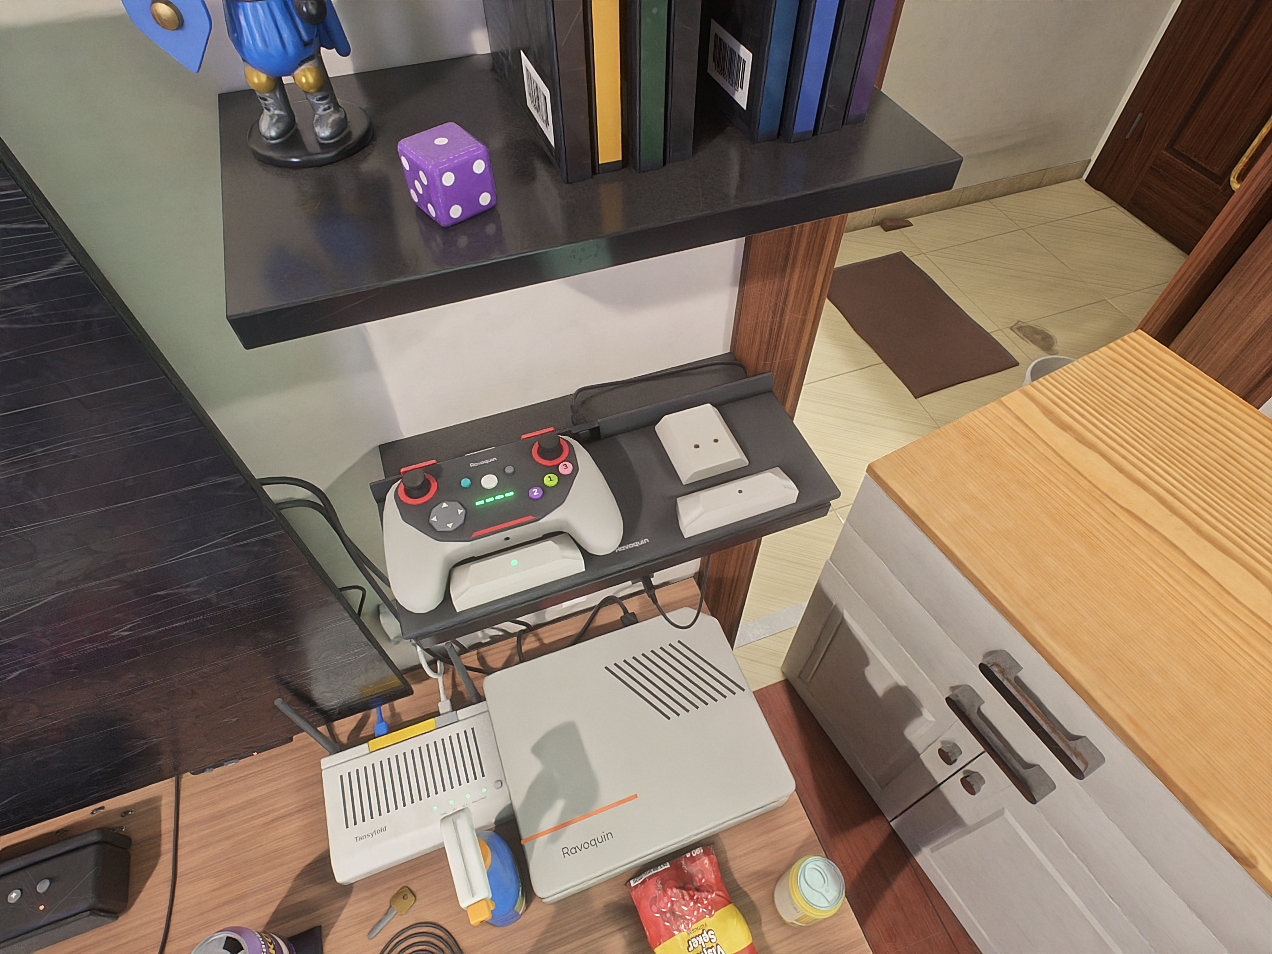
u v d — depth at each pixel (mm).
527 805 765
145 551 497
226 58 377
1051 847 1016
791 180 336
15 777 670
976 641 984
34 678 563
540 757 795
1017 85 2492
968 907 1322
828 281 678
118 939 747
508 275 307
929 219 2783
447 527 511
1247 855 734
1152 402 1122
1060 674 866
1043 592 916
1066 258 2636
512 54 353
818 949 745
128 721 664
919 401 2194
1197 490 1018
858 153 351
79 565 484
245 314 277
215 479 468
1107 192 2867
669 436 606
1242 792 771
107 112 377
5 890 717
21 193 302
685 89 318
